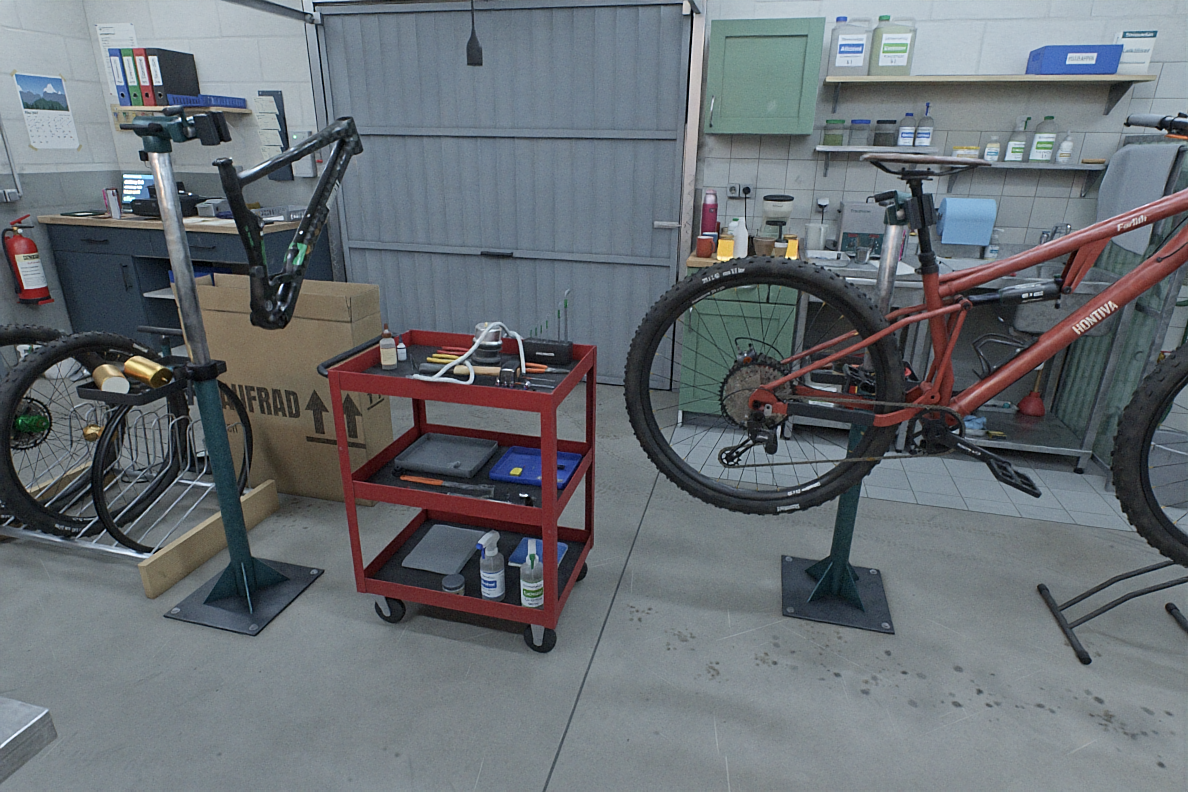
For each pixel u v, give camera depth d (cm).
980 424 323.4
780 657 195.2
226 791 152.1
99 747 162.5
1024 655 197.6
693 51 339.5
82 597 215.3
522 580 189.1
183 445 268.9
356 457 264.3
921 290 301.2
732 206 364.4
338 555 239.4
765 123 318.7
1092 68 288.1
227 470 200.8
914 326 356.2
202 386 190.2
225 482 201.4
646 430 186.7
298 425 266.1
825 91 335.0
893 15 317.4
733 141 353.3
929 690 184.2
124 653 192.3
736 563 238.9
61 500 254.8
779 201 326.3
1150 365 273.9
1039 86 312.7
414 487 187.5
